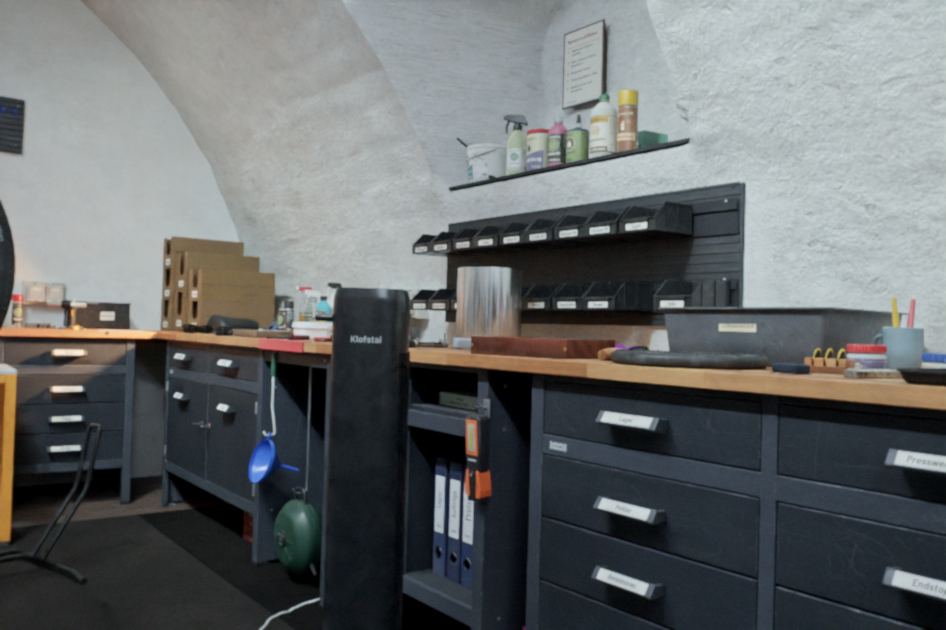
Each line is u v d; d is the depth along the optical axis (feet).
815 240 6.735
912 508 3.816
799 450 4.291
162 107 15.500
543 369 5.755
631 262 8.145
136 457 15.190
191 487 13.257
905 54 5.830
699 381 4.691
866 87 6.099
